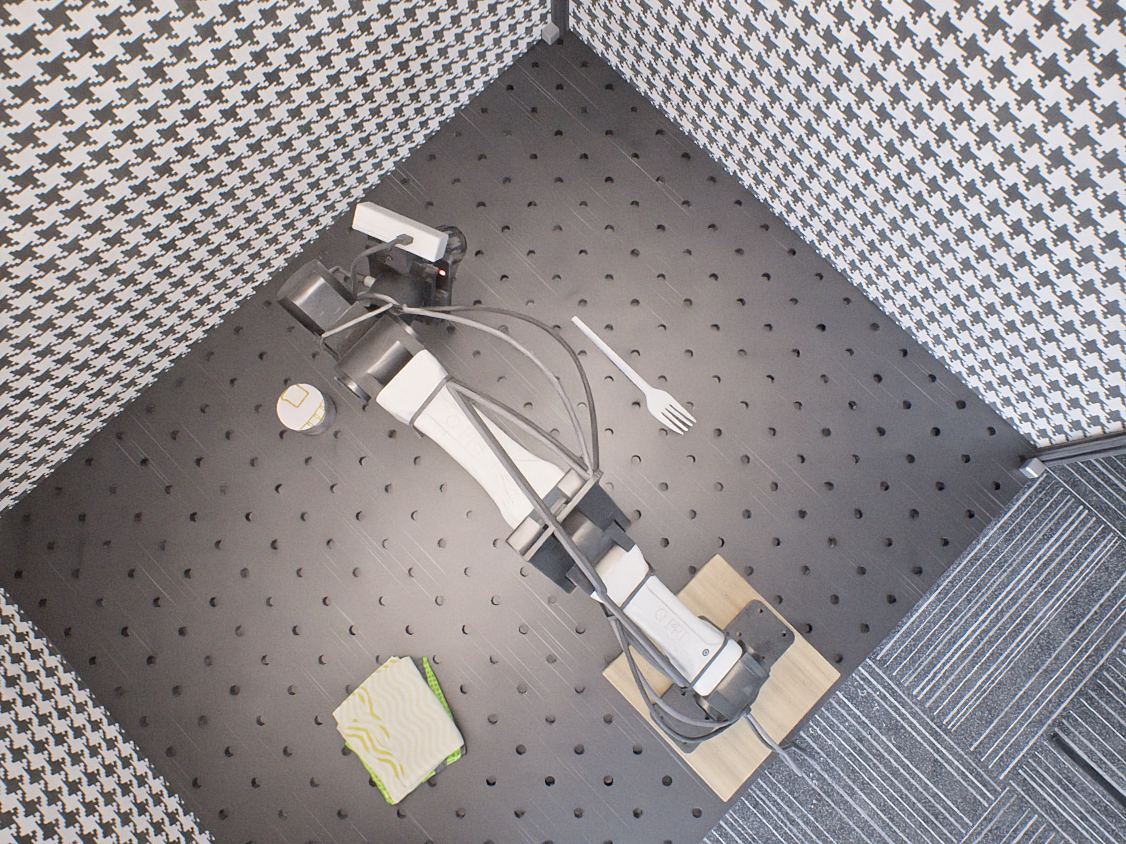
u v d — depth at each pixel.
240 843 0.901
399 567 0.956
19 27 0.548
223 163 0.797
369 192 1.043
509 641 0.939
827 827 1.644
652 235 1.030
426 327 1.010
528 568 0.966
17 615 0.935
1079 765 1.552
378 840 0.901
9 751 0.763
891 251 0.901
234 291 0.981
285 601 0.949
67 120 0.629
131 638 0.943
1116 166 0.603
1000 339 0.869
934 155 0.738
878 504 0.965
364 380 0.673
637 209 1.037
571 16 1.056
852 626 0.940
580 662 0.934
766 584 0.949
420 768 0.871
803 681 0.920
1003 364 0.900
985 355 0.913
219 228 0.868
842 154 0.838
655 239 1.029
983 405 0.987
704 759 0.905
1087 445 0.864
